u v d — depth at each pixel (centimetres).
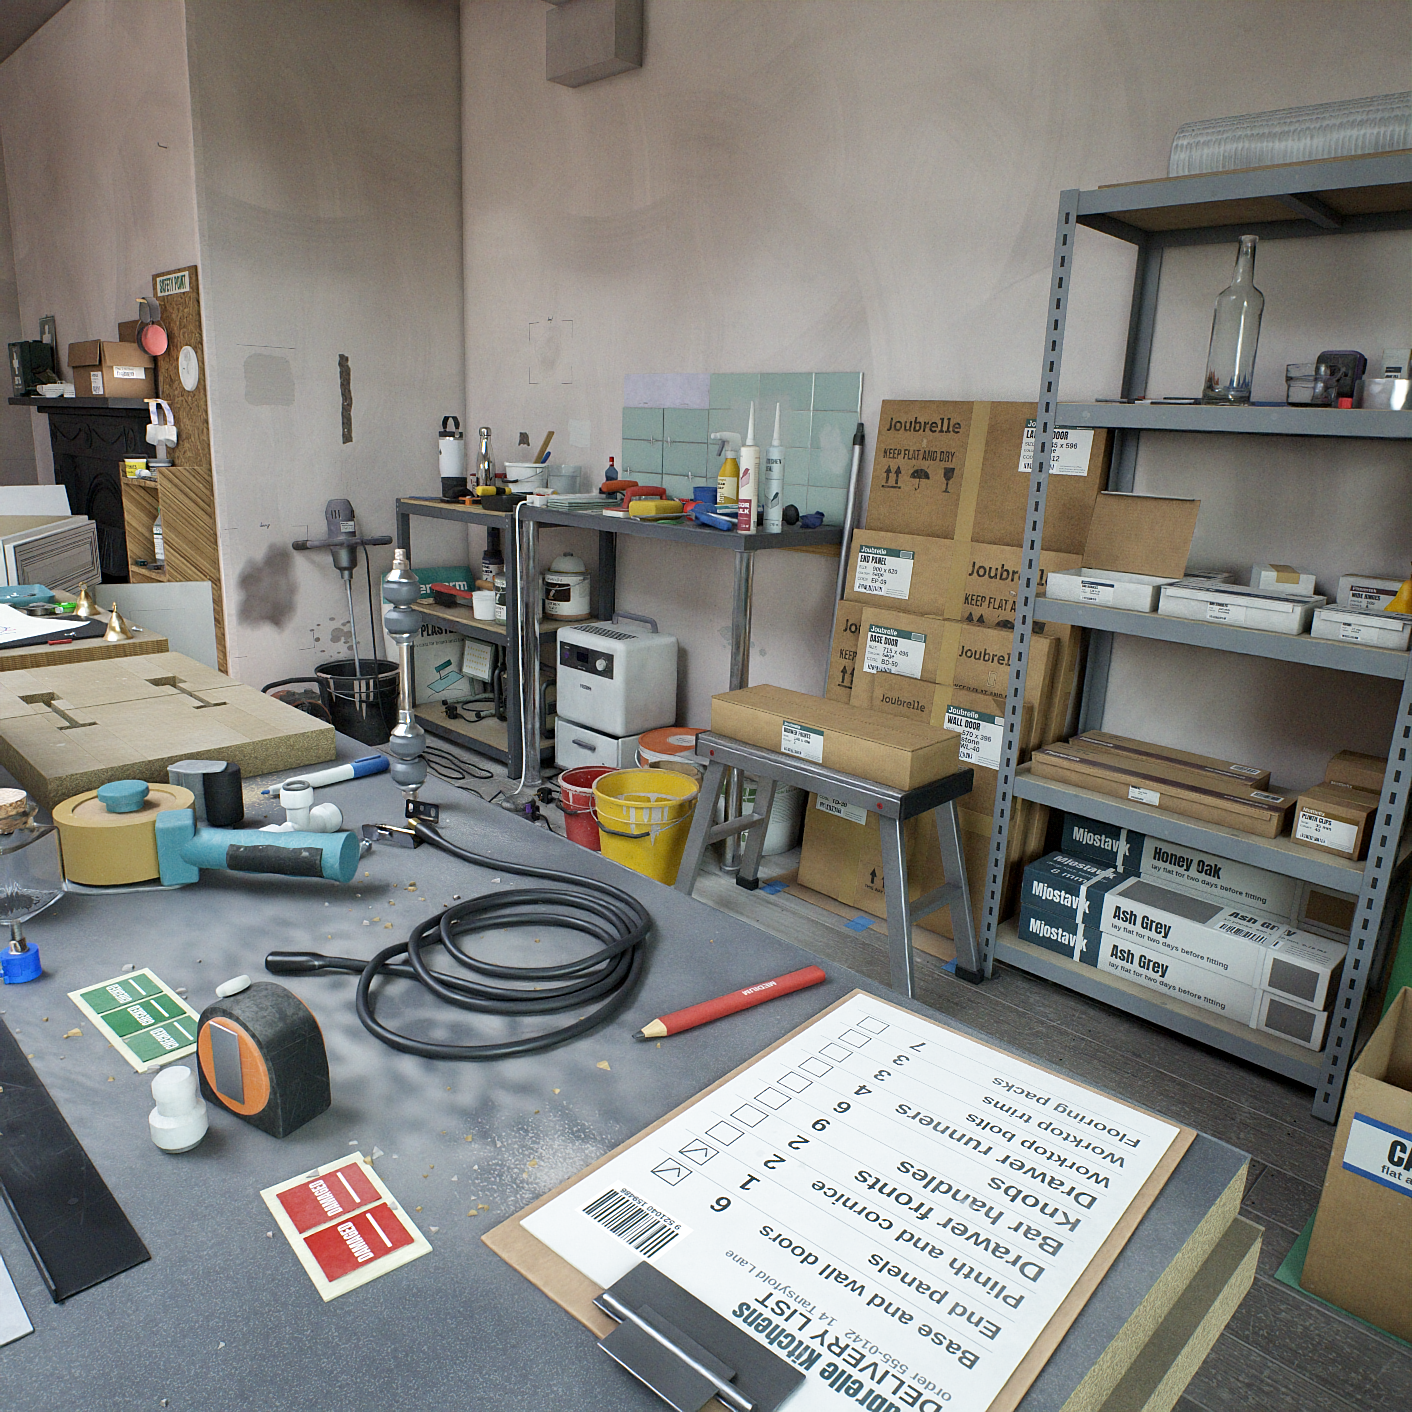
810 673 308.6
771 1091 59.5
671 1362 41.1
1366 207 188.4
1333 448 204.4
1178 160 195.7
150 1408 39.1
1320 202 185.5
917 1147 55.2
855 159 270.2
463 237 395.3
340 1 345.8
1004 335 249.3
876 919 259.7
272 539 368.1
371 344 379.0
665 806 264.3
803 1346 42.7
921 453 263.7
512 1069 61.4
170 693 124.9
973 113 245.6
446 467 377.2
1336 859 181.8
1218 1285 51.9
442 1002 68.1
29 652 149.0
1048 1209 51.0
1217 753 229.6
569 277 356.2
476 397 405.4
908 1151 54.9
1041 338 242.9
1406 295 191.7
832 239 279.2
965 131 247.7
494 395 396.9
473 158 383.5
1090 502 233.9
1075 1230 49.6
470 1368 41.6
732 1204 50.6
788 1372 41.2
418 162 377.0
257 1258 46.6
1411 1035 162.5
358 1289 45.2
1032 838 244.7
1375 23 187.8
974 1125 57.1
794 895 271.7
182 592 299.0
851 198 272.9
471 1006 66.9
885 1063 62.6
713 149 302.9
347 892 83.3
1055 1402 41.0
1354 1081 139.3
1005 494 248.3
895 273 267.4
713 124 301.5
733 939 78.2
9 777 105.6
